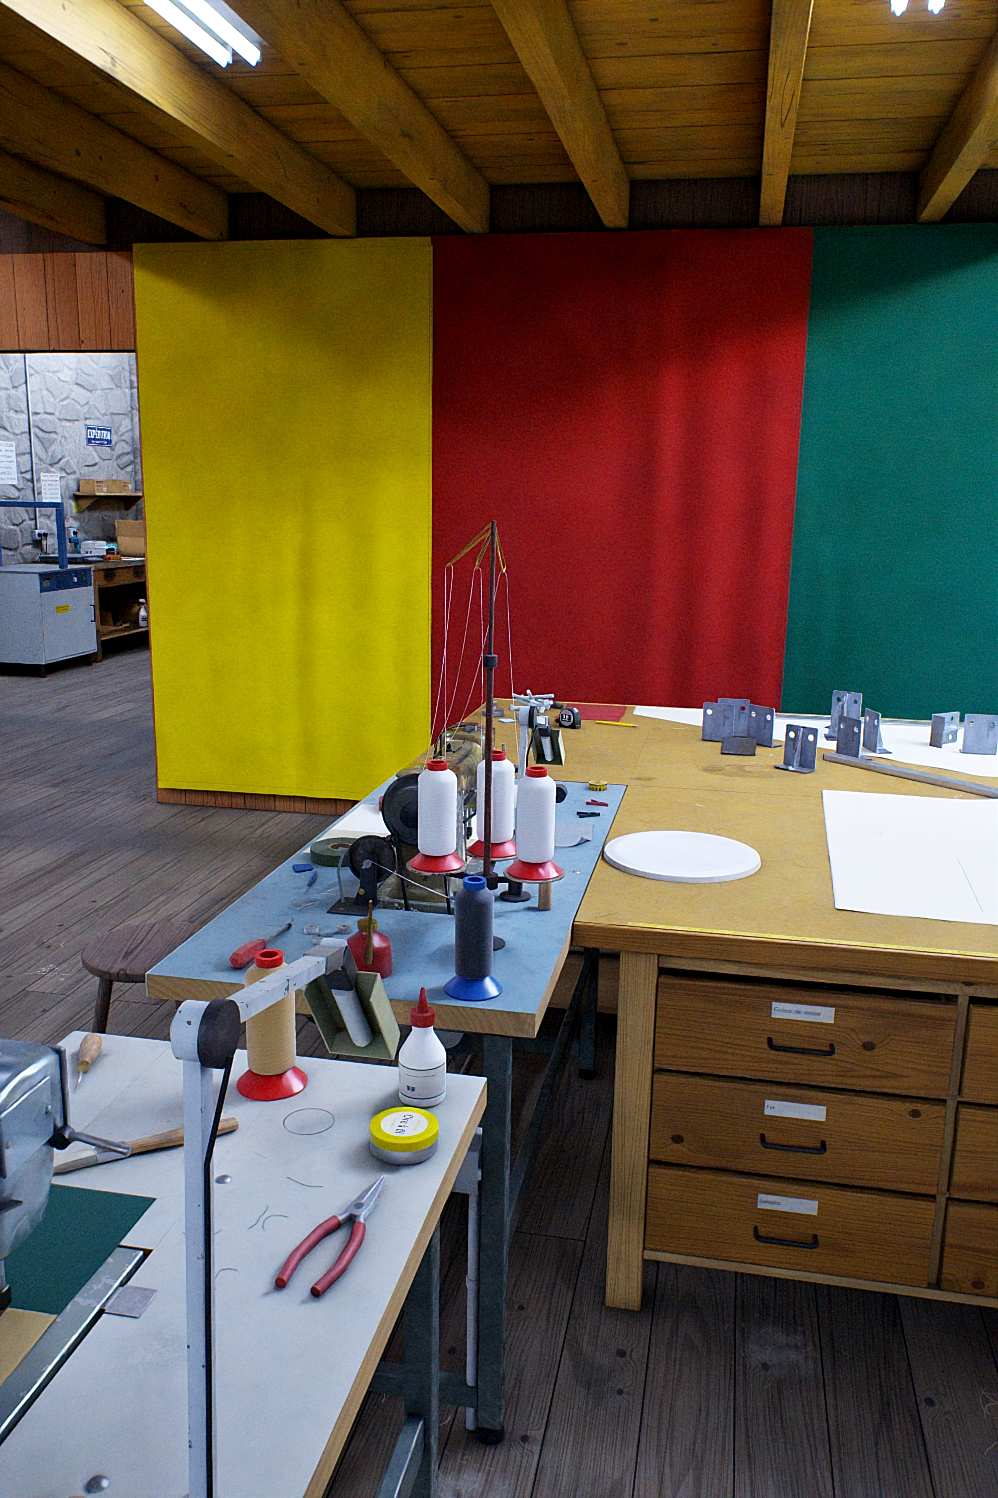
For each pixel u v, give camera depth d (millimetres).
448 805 1979
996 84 3253
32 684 9490
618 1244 2315
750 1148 2217
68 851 5197
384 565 5447
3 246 5561
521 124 4224
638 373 5052
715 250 4888
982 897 2313
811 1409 2094
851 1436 2035
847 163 4636
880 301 4807
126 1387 1020
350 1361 1055
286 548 5535
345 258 5194
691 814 2879
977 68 3565
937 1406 2106
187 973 1888
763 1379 2163
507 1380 2150
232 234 5337
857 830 2763
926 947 2052
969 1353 2238
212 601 5666
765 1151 2212
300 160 4534
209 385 5442
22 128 3798
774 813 2902
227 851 5237
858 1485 1935
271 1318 1108
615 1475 1946
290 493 5477
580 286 5025
